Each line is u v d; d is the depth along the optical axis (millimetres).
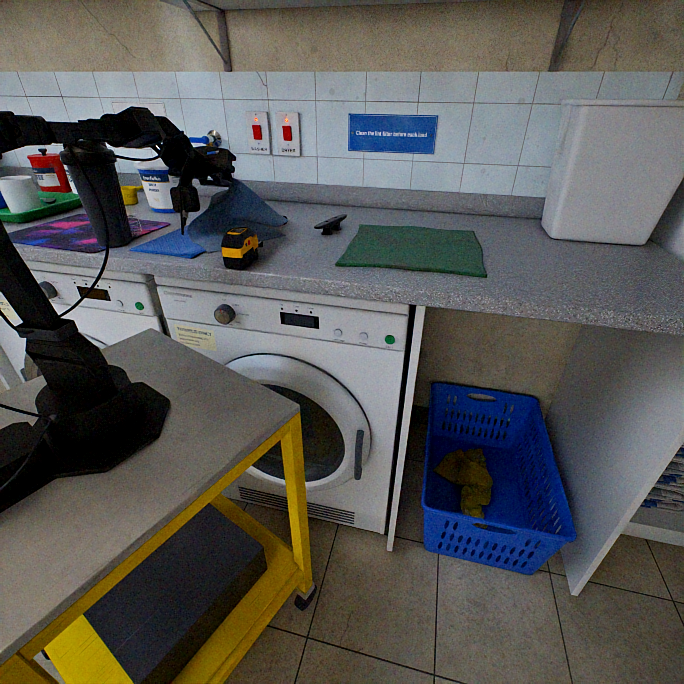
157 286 901
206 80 1158
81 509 505
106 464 556
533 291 691
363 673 940
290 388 915
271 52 1082
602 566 1166
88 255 825
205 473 556
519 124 1034
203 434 621
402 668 949
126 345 842
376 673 940
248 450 601
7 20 1203
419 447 1559
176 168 785
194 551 870
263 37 1068
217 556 861
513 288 701
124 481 543
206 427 634
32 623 395
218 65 1131
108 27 1146
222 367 777
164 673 721
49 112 1327
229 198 895
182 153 701
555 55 941
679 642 1003
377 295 713
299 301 832
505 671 947
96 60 1203
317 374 902
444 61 1003
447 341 1432
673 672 949
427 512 1057
